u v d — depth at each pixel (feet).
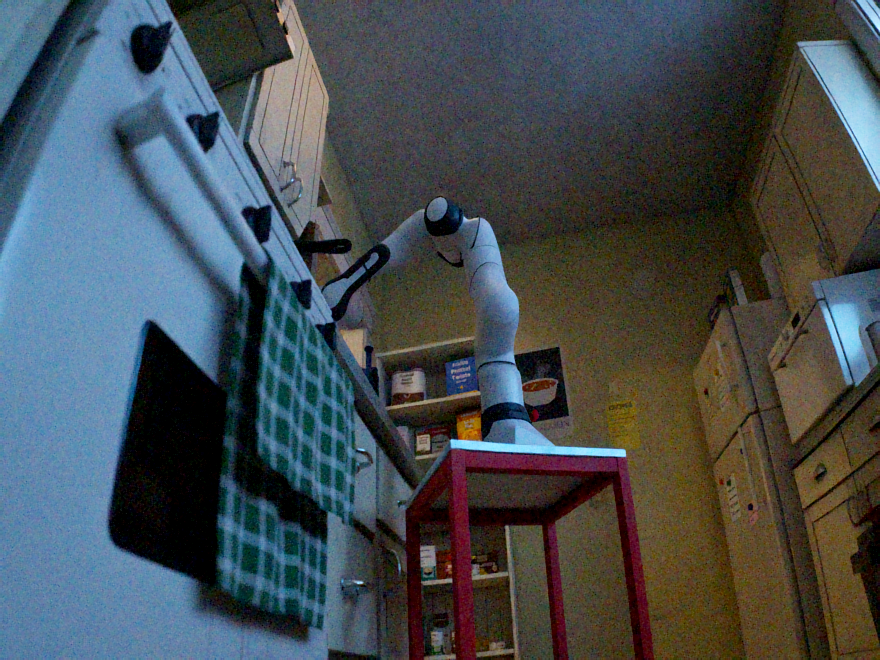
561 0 7.783
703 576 8.472
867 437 4.651
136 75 1.390
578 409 10.387
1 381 0.824
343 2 7.657
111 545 1.082
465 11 7.924
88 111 1.132
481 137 9.978
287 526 1.890
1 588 0.747
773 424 6.989
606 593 8.802
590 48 8.475
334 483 2.085
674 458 9.506
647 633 3.028
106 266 1.185
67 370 1.018
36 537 0.860
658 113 9.542
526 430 3.886
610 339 10.853
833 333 5.415
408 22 8.027
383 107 9.309
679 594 8.459
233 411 1.603
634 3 7.771
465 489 3.086
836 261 5.996
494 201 11.348
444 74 8.844
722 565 8.455
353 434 2.421
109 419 1.143
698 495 9.097
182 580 1.336
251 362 1.747
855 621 4.855
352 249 10.539
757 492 6.974
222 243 1.812
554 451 3.395
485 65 8.734
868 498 4.649
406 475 5.129
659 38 8.260
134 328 1.281
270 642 1.766
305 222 5.373
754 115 9.460
